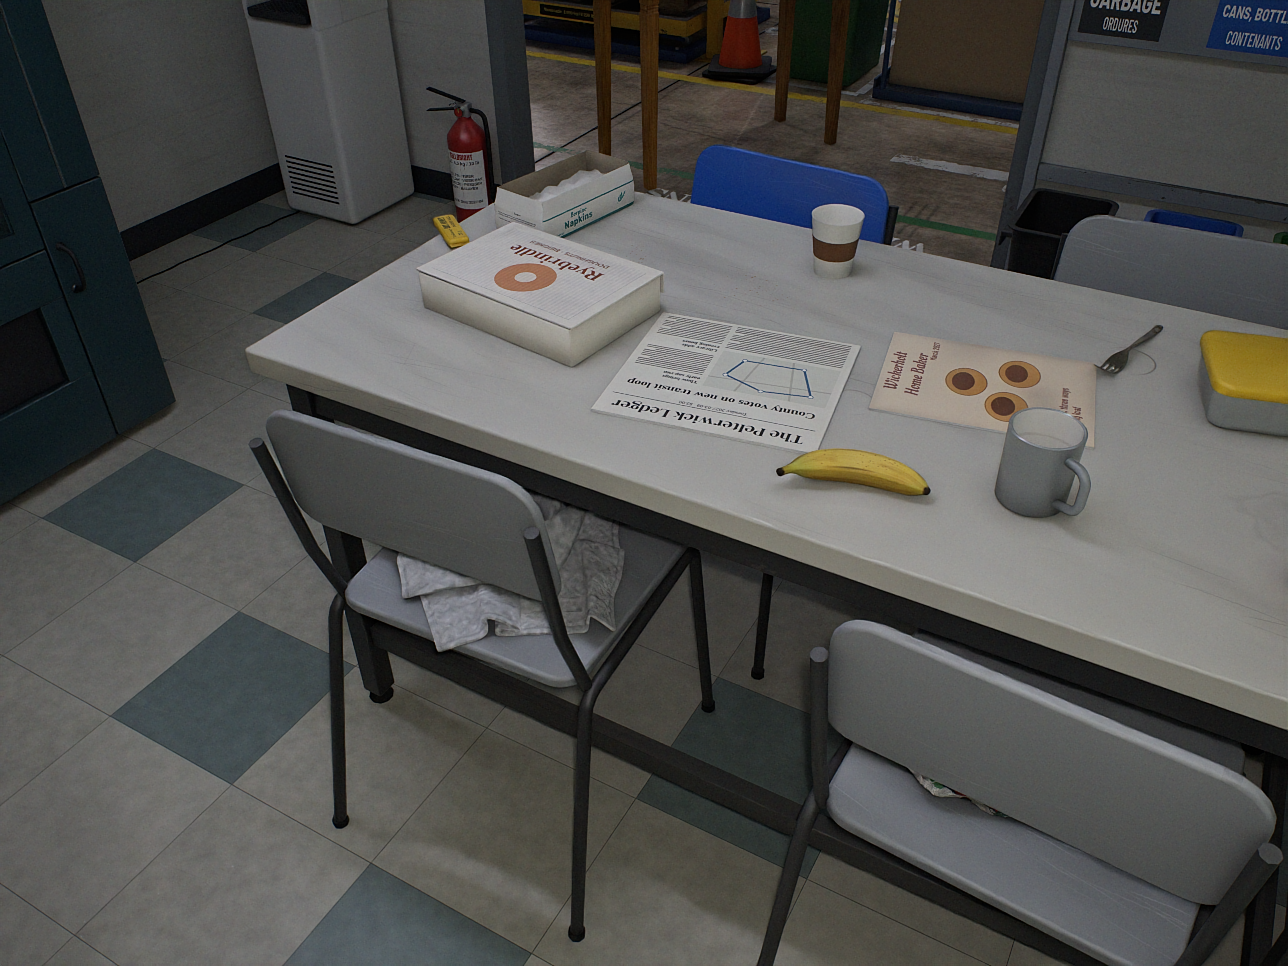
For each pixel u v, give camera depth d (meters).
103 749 1.831
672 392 1.359
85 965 1.523
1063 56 2.521
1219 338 1.337
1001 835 1.173
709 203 1.977
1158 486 1.203
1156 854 0.925
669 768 1.576
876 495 1.193
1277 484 1.205
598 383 1.385
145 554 2.239
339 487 1.283
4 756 1.820
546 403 1.348
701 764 1.569
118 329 2.454
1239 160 2.471
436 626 1.431
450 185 3.713
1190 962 0.985
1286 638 1.012
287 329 1.505
